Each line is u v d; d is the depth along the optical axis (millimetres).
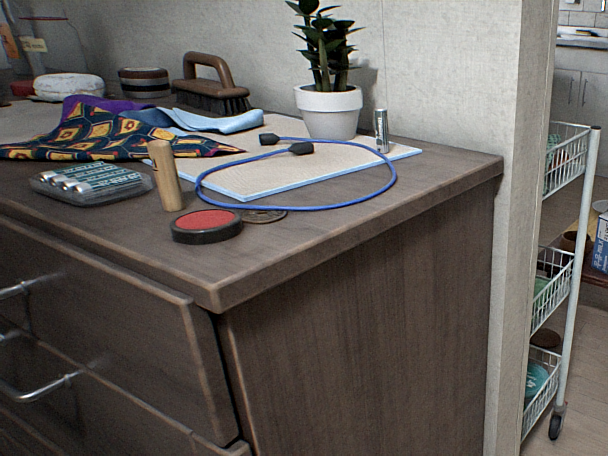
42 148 521
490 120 631
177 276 337
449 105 651
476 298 695
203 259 354
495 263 713
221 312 334
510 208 669
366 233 440
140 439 488
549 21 630
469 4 587
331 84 657
